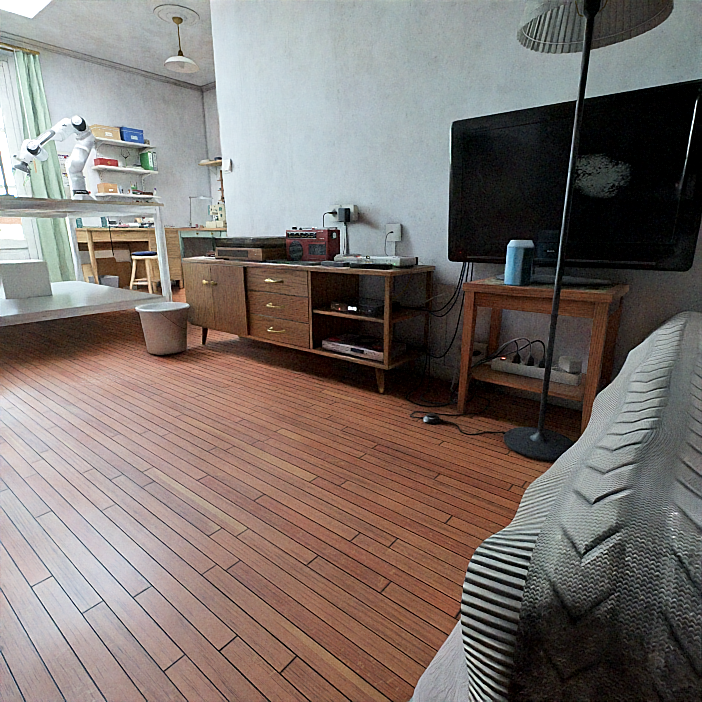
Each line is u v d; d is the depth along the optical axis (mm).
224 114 2769
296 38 2294
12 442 1518
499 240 1731
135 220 5353
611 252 1500
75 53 4700
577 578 396
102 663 739
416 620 819
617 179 1433
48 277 3341
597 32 1289
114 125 5135
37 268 3277
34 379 2167
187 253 6112
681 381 748
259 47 2469
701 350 974
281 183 2578
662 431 554
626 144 1392
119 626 808
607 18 1263
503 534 472
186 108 5768
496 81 1726
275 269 2182
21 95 4265
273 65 2431
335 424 1650
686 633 348
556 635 393
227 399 1899
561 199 1552
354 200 2273
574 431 1585
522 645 401
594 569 392
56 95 4655
